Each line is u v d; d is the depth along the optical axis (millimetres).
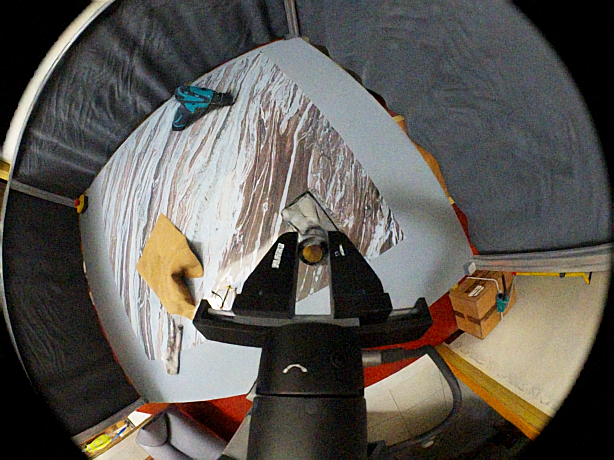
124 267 520
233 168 516
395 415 994
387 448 50
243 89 551
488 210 346
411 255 454
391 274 454
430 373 1022
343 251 155
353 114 507
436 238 452
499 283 737
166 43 339
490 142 242
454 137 354
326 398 61
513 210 255
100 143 500
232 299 477
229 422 1085
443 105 306
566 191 87
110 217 552
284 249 161
